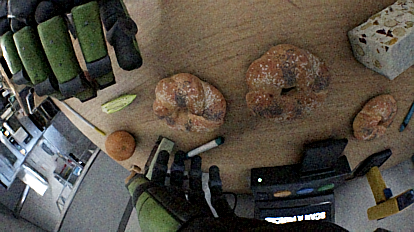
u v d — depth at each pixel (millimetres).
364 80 86
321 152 160
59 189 1849
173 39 118
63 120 1916
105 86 89
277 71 95
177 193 118
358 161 185
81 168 2143
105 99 206
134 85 171
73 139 2088
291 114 121
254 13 87
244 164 263
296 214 235
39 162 1552
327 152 157
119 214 532
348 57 80
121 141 231
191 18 100
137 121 231
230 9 89
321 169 189
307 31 83
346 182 267
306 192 219
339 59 86
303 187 210
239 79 137
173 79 138
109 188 707
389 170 169
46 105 1882
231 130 197
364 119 100
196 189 132
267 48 106
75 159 2054
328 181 180
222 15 94
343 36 70
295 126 164
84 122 302
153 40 121
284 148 202
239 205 402
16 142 865
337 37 73
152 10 97
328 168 184
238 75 134
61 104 271
